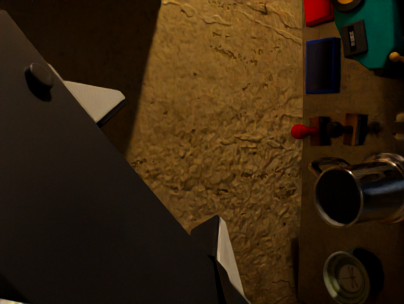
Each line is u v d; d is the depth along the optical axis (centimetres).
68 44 49.4
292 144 72.4
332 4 56.7
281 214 72.4
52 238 5.1
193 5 58.8
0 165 5.0
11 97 6.0
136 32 54.3
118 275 5.9
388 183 50.0
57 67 48.9
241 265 68.2
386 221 55.5
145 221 7.5
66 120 7.1
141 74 55.3
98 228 6.1
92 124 7.9
